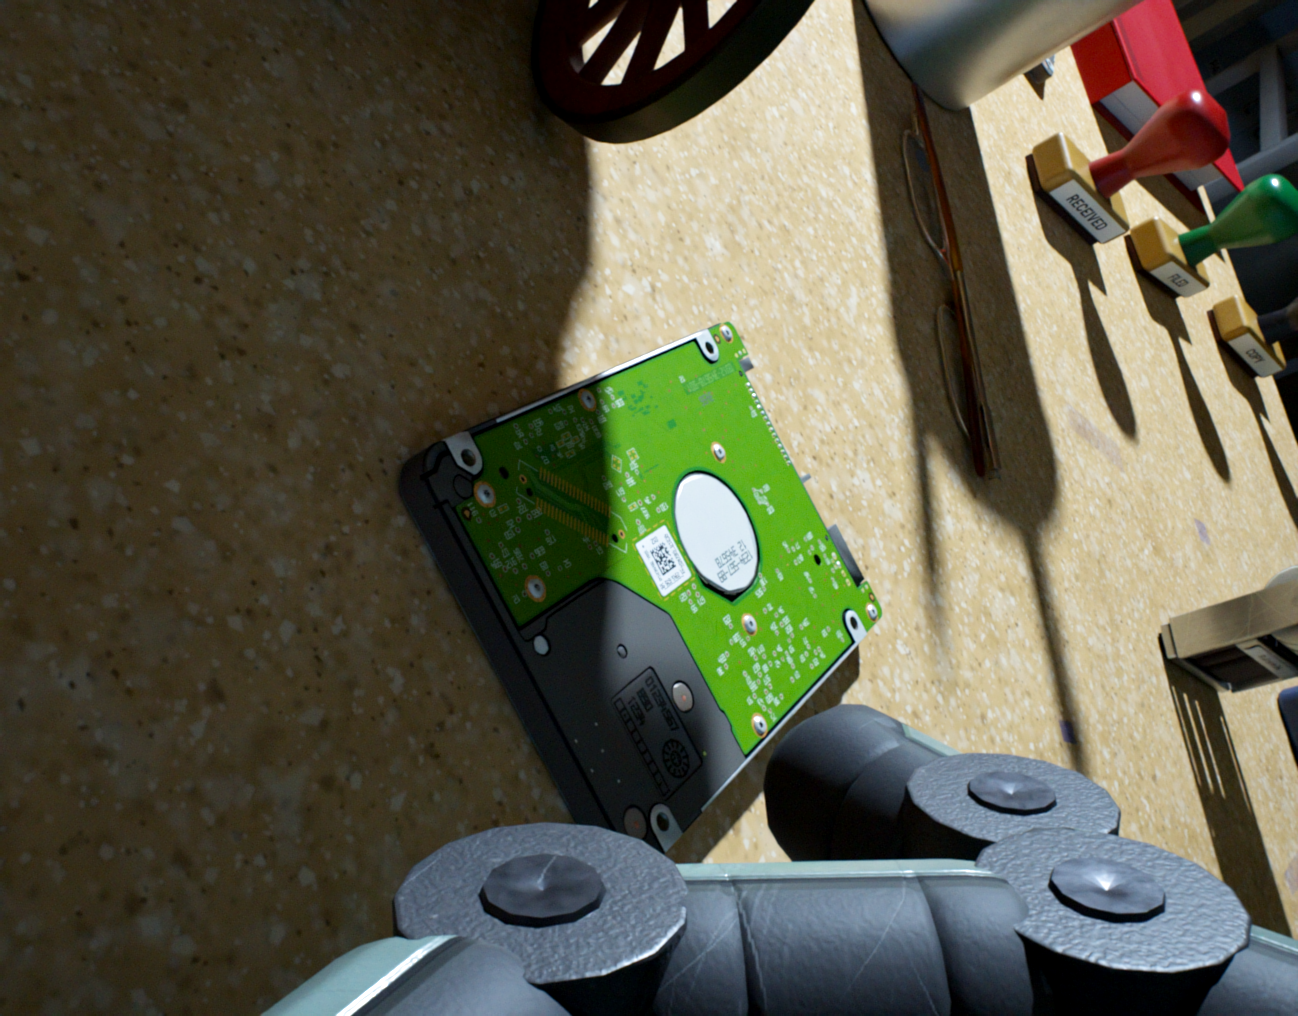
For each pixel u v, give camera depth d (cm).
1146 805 34.1
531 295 22.3
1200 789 37.5
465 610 18.2
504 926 7.0
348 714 16.2
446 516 17.8
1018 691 30.9
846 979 6.9
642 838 18.4
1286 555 55.6
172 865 13.8
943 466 32.5
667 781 19.2
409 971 6.5
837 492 27.8
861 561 27.5
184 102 18.0
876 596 27.4
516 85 24.4
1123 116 62.1
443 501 18.0
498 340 21.2
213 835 14.3
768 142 31.8
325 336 18.3
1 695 13.1
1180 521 45.9
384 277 19.7
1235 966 6.9
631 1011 6.7
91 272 15.8
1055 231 47.6
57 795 13.2
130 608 14.5
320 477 17.3
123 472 15.1
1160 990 6.8
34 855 12.8
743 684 21.6
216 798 14.5
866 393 30.7
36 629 13.6
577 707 18.3
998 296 40.3
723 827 20.9
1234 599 38.2
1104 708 34.4
